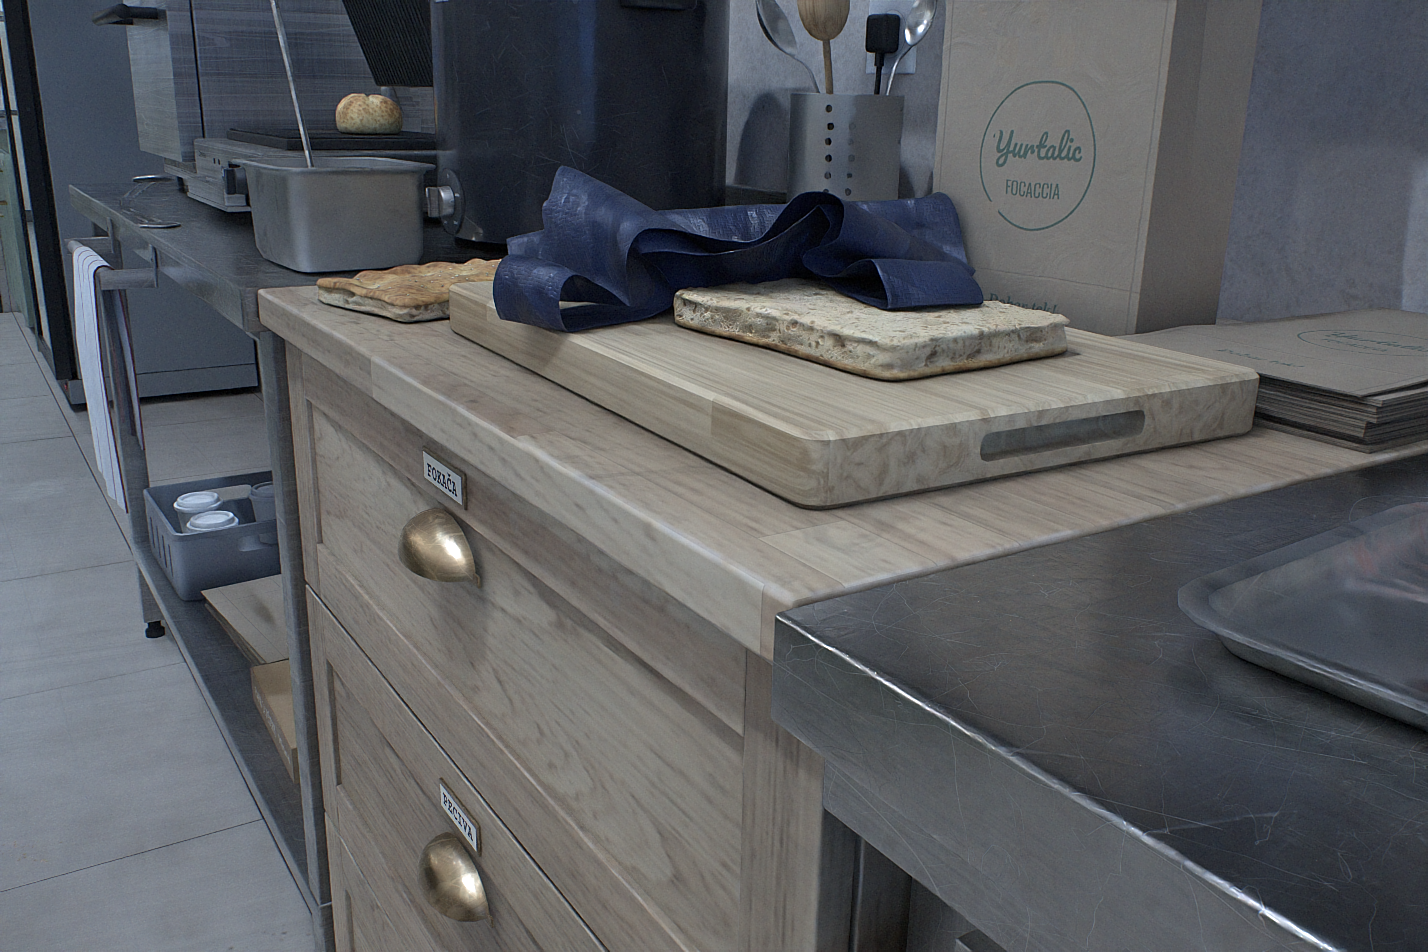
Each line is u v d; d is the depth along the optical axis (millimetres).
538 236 858
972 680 373
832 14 1144
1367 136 918
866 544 485
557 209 766
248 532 2074
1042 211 834
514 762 751
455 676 841
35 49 3663
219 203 1573
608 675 630
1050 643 400
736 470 565
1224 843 293
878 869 495
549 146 1265
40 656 2290
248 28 1848
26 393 4222
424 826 959
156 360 4073
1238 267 1024
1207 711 357
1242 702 363
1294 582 434
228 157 1624
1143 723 349
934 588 443
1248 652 384
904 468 539
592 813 673
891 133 1221
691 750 565
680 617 544
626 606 588
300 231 1138
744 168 1611
